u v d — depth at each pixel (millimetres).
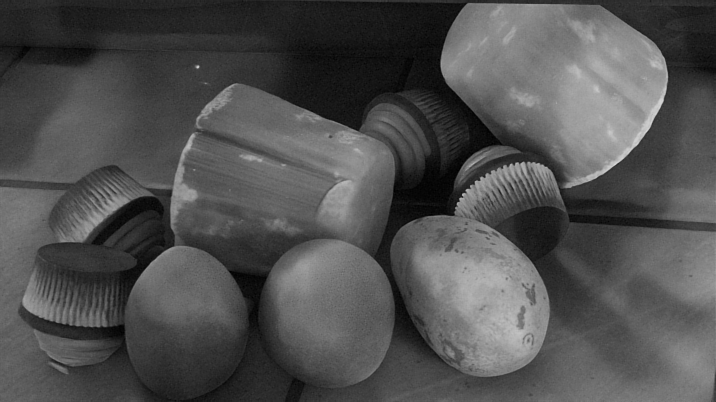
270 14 889
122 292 662
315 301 604
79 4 923
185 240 689
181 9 904
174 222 680
